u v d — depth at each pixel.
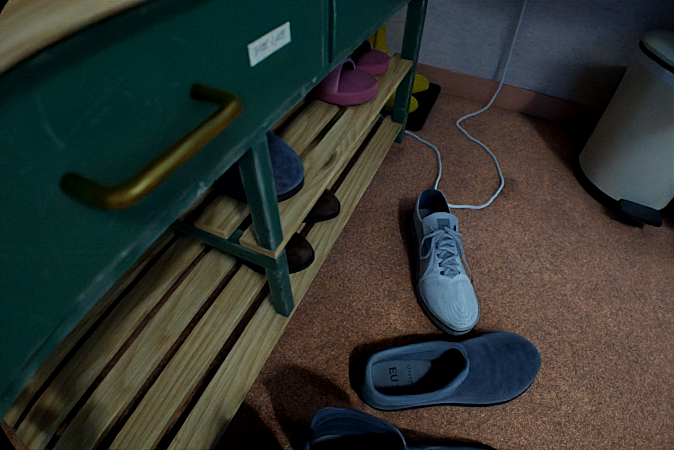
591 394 0.471
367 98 0.572
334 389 0.475
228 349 0.507
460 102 1.025
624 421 0.441
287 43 0.254
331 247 0.580
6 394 0.127
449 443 0.417
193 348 0.449
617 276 0.616
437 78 1.038
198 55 0.178
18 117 0.106
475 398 0.440
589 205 0.745
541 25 0.831
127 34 0.136
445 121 0.949
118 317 0.471
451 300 0.520
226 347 0.509
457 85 1.028
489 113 0.990
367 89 0.610
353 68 0.617
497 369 0.439
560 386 0.480
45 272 0.134
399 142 0.866
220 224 0.393
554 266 0.629
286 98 0.280
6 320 0.120
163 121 0.172
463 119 0.960
